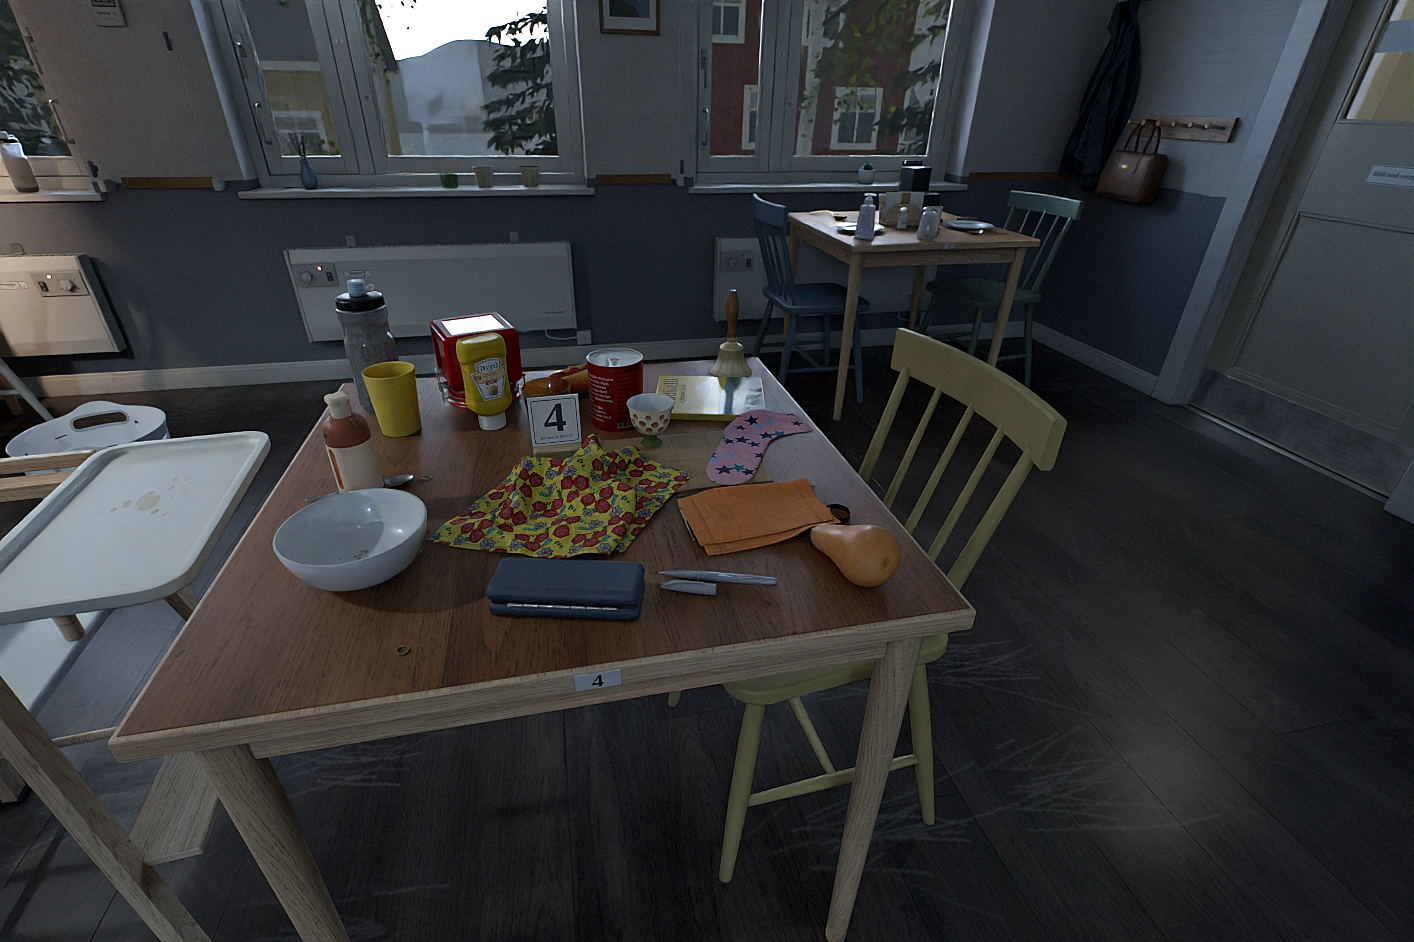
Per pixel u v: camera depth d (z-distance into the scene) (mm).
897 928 1105
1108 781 1350
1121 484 2409
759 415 1083
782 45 3046
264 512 836
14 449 1951
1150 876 1185
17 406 2762
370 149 2908
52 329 2749
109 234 2713
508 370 1104
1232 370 2840
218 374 3052
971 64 3213
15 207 2605
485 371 1001
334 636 647
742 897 1144
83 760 1358
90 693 1508
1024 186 3475
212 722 558
